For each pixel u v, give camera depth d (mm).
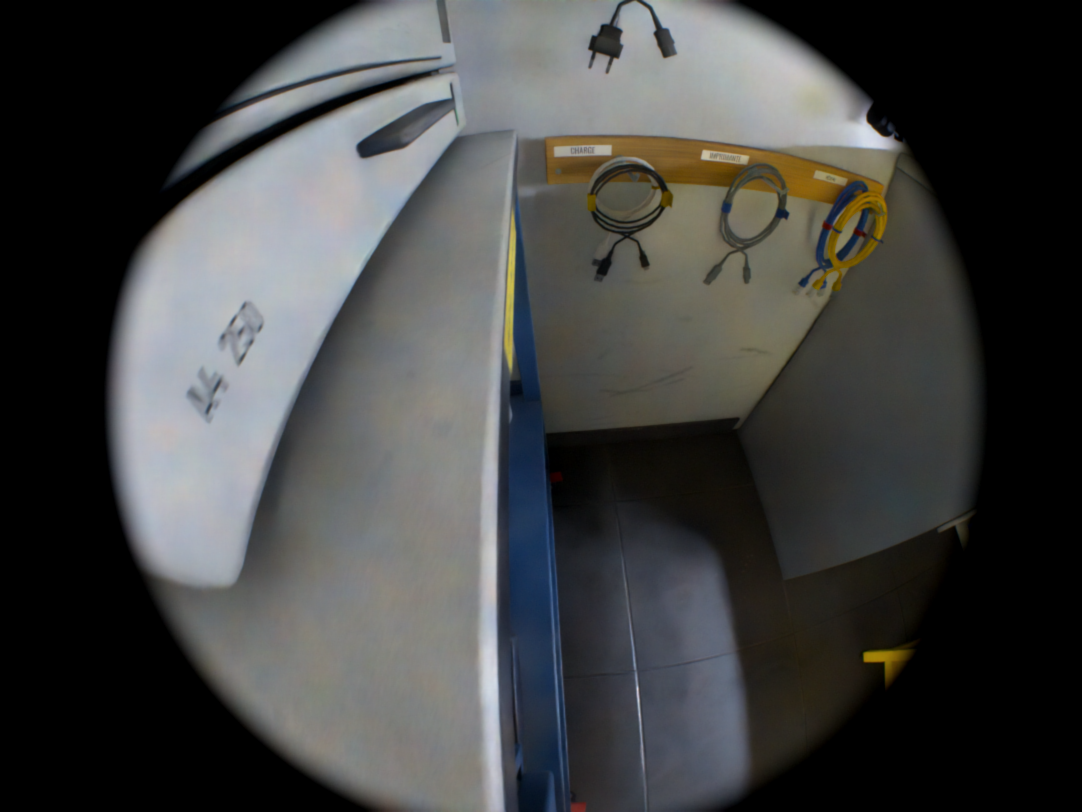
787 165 347
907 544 723
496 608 61
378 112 102
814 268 514
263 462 60
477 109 319
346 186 90
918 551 699
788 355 727
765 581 755
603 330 644
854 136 299
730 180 377
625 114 330
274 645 51
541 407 593
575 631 734
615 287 559
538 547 453
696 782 477
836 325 558
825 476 617
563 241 483
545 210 439
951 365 299
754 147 350
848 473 546
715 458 976
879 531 448
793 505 732
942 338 311
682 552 827
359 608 57
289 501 71
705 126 335
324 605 57
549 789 96
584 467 988
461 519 68
